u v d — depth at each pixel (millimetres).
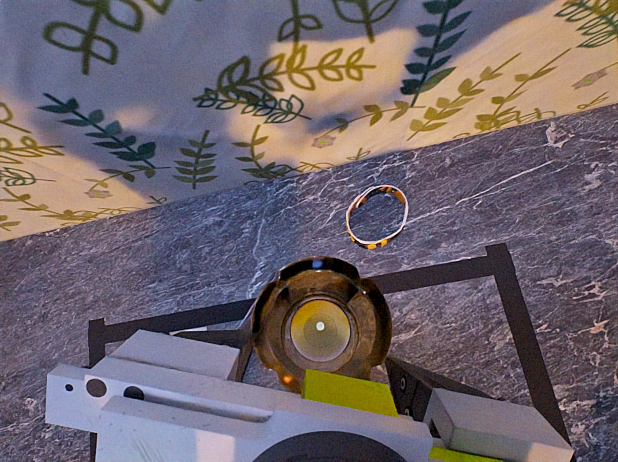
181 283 351
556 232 305
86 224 385
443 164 335
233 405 97
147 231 370
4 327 372
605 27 210
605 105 322
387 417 90
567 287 294
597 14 197
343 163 349
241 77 197
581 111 325
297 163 329
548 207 311
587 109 324
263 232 349
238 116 235
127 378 99
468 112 288
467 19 183
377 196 338
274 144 283
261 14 158
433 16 177
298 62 193
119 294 359
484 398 126
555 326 289
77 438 332
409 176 338
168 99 205
